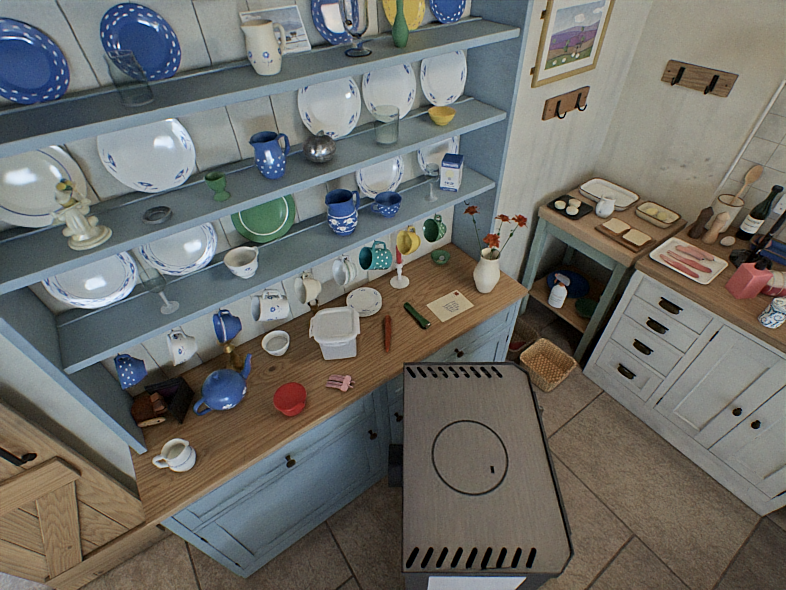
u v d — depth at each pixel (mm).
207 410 1290
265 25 838
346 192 1267
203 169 1084
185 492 1147
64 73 795
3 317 807
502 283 1737
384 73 1226
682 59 1844
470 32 1147
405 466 1109
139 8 825
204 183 1041
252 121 1088
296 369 1440
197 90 838
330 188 1360
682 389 1913
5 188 852
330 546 1811
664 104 1979
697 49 1784
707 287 1655
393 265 1793
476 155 1551
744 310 1562
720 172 1909
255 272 1183
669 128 2005
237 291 1127
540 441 1153
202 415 1318
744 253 1775
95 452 1434
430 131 1245
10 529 1321
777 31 1560
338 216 1239
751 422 1708
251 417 1309
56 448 1232
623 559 1756
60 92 800
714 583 1691
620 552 1775
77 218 831
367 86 1205
